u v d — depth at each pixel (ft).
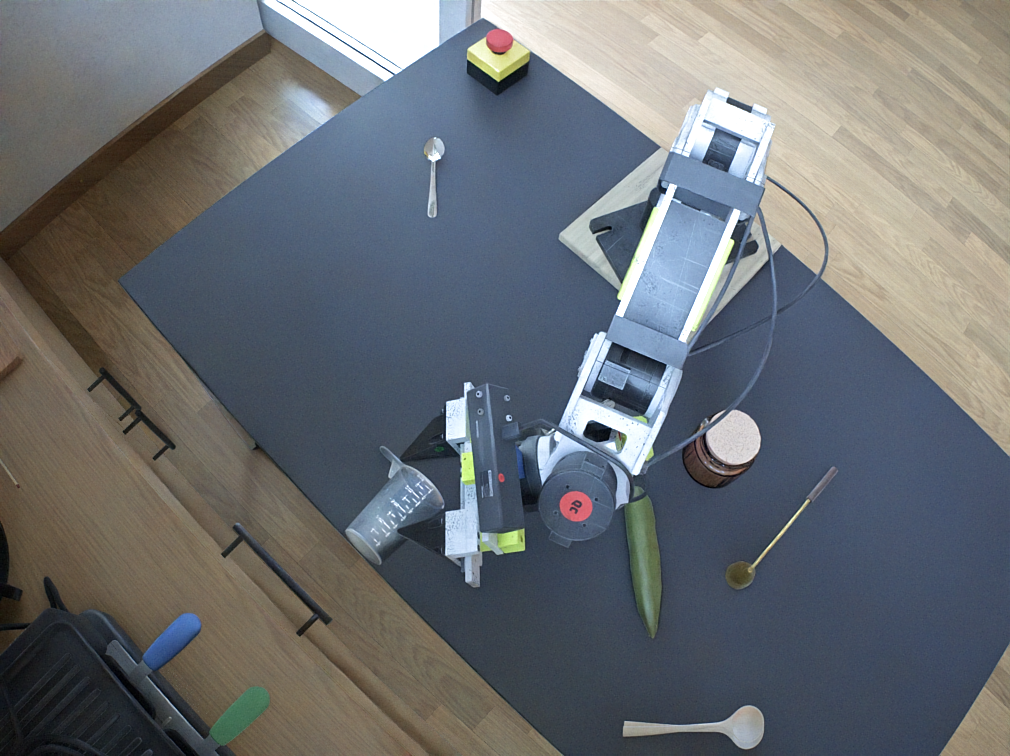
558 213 3.612
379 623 5.129
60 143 5.746
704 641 2.921
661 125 6.818
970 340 6.177
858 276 6.340
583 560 3.024
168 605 2.539
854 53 7.405
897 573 3.044
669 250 2.149
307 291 3.401
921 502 3.167
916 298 6.298
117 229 6.168
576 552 3.034
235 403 3.193
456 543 2.322
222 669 2.472
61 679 2.065
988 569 3.059
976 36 7.769
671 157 2.084
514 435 2.184
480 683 5.013
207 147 6.511
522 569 3.000
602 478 2.030
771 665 2.891
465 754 4.831
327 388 3.238
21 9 4.589
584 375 2.130
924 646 2.927
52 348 3.549
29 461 2.695
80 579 2.548
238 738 2.389
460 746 4.849
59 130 5.646
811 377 3.365
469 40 4.009
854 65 7.332
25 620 2.474
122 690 2.052
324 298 3.392
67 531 2.609
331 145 3.703
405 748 2.439
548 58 7.057
